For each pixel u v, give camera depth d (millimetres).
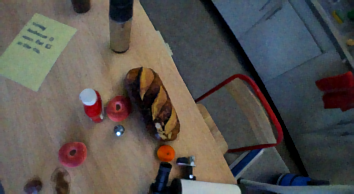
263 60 1578
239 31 1671
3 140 518
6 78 566
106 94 661
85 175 573
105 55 696
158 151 630
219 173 706
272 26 1351
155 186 562
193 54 1697
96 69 673
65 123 595
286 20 1226
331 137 1259
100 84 664
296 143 1597
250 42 1618
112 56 704
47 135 568
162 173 548
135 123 665
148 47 757
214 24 1873
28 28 629
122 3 474
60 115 596
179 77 761
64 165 545
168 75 750
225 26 1885
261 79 1691
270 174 1303
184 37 1719
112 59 701
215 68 1726
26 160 527
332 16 1048
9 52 587
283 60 1400
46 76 612
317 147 1404
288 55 1341
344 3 1171
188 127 718
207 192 577
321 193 673
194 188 574
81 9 685
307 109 1373
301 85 1344
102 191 575
